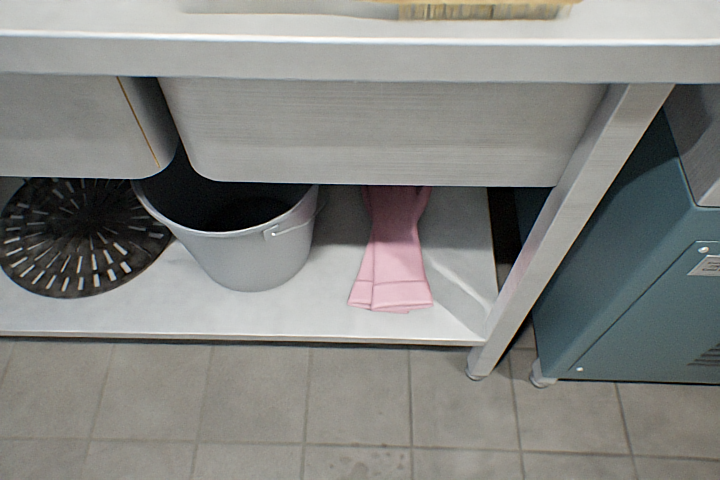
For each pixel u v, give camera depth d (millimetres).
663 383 1153
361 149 600
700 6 425
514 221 1352
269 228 805
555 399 1137
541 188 1055
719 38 408
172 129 663
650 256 662
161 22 421
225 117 566
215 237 796
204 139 595
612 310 783
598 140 541
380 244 1054
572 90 524
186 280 1052
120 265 1062
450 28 416
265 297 1033
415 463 1077
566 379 1158
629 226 710
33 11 427
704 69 427
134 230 1101
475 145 591
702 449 1090
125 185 1156
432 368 1170
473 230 1104
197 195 1055
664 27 414
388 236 1060
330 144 595
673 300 747
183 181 1007
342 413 1124
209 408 1131
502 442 1096
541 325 1039
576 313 875
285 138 589
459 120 560
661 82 438
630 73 431
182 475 1069
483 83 519
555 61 423
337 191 1154
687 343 869
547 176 632
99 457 1086
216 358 1183
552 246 703
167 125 646
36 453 1091
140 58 431
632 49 412
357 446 1093
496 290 1038
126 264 1069
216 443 1097
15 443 1101
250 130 581
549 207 670
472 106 544
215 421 1118
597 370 984
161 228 1103
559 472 1069
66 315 1018
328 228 1109
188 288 1043
